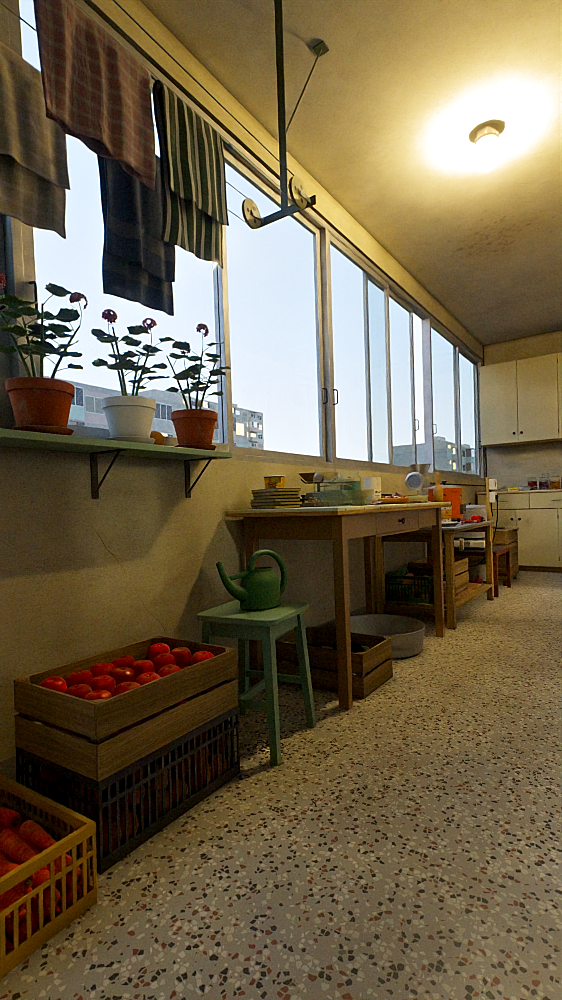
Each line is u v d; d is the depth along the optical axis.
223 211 1.384
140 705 1.225
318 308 3.015
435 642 2.846
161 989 0.867
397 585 3.505
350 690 1.975
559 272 4.207
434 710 1.933
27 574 1.476
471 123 2.519
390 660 2.290
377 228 3.417
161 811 1.305
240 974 0.887
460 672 2.345
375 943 0.938
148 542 1.842
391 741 1.696
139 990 0.867
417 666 2.446
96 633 1.659
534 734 1.722
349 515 2.033
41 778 1.259
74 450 1.573
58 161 1.211
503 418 5.732
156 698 1.265
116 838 1.190
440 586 2.936
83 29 1.057
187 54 2.071
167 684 1.296
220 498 2.169
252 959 0.914
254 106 2.361
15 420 1.509
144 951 0.939
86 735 1.148
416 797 1.378
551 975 0.873
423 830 1.242
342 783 1.454
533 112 2.471
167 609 1.911
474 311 4.986
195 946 0.944
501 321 5.299
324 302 3.037
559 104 2.432
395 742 1.688
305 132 2.530
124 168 1.151
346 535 1.976
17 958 0.925
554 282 4.397
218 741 1.452
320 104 2.362
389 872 1.108
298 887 1.074
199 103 2.129
